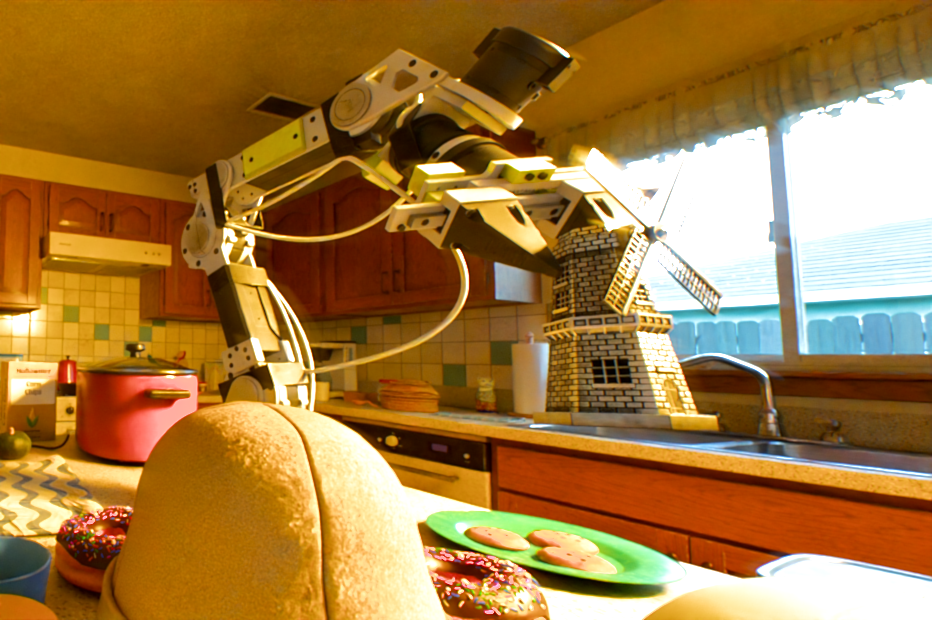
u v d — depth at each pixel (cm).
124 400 86.9
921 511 93.1
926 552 92.3
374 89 48.0
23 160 303.9
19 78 227.9
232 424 27.4
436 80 43.5
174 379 87.8
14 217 266.8
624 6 174.3
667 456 122.7
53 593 39.9
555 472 146.4
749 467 110.5
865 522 98.3
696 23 163.9
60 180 311.7
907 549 94.1
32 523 55.1
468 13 179.4
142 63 214.1
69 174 314.1
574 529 54.8
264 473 24.4
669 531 124.0
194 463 26.5
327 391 247.8
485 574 35.9
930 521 92.1
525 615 31.5
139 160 318.7
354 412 211.6
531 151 204.1
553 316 33.3
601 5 174.1
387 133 50.9
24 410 109.7
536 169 36.0
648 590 42.9
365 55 205.1
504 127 43.6
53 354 302.5
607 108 180.3
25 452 90.5
